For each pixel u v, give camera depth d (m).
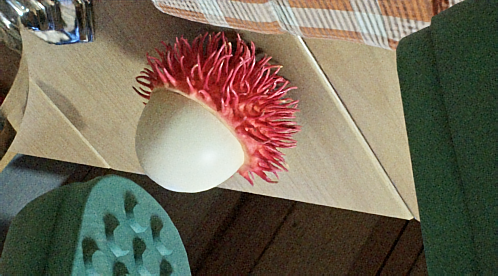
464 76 0.060
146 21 0.274
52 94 0.365
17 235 0.080
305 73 0.248
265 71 0.259
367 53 0.225
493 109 0.056
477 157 0.055
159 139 0.238
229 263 1.753
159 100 0.242
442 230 0.053
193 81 0.238
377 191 0.280
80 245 0.076
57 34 0.306
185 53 0.247
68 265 0.074
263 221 1.758
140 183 2.093
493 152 0.054
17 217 0.083
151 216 0.087
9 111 0.271
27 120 0.408
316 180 0.297
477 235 0.051
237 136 0.239
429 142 0.059
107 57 0.310
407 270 1.481
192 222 1.885
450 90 0.060
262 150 0.246
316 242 1.649
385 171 0.270
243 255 1.718
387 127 0.247
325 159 0.282
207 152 0.237
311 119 0.267
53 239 0.077
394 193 0.276
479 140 0.055
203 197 1.927
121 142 0.366
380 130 0.251
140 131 0.244
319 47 0.235
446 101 0.059
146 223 0.085
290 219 1.731
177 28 0.267
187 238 1.856
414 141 0.060
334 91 0.250
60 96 0.362
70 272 0.073
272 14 0.204
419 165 0.058
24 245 0.078
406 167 0.259
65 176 2.297
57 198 0.081
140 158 0.245
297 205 1.750
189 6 0.220
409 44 0.067
